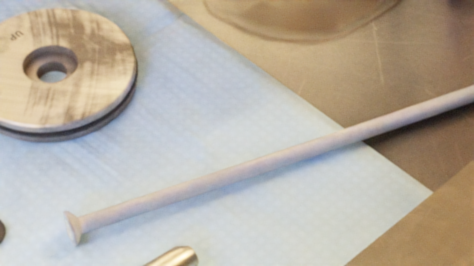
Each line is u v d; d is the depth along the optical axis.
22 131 0.377
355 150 0.378
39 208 0.364
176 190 0.359
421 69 0.401
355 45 0.409
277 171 0.373
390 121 0.378
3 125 0.378
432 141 0.380
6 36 0.400
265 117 0.387
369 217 0.361
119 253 0.353
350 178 0.370
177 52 0.407
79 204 0.365
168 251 0.343
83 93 0.383
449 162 0.375
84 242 0.356
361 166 0.373
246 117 0.387
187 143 0.380
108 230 0.359
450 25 0.414
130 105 0.391
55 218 0.362
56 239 0.357
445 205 0.284
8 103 0.381
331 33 0.412
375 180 0.370
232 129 0.384
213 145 0.380
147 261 0.351
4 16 0.419
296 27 0.414
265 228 0.358
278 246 0.354
